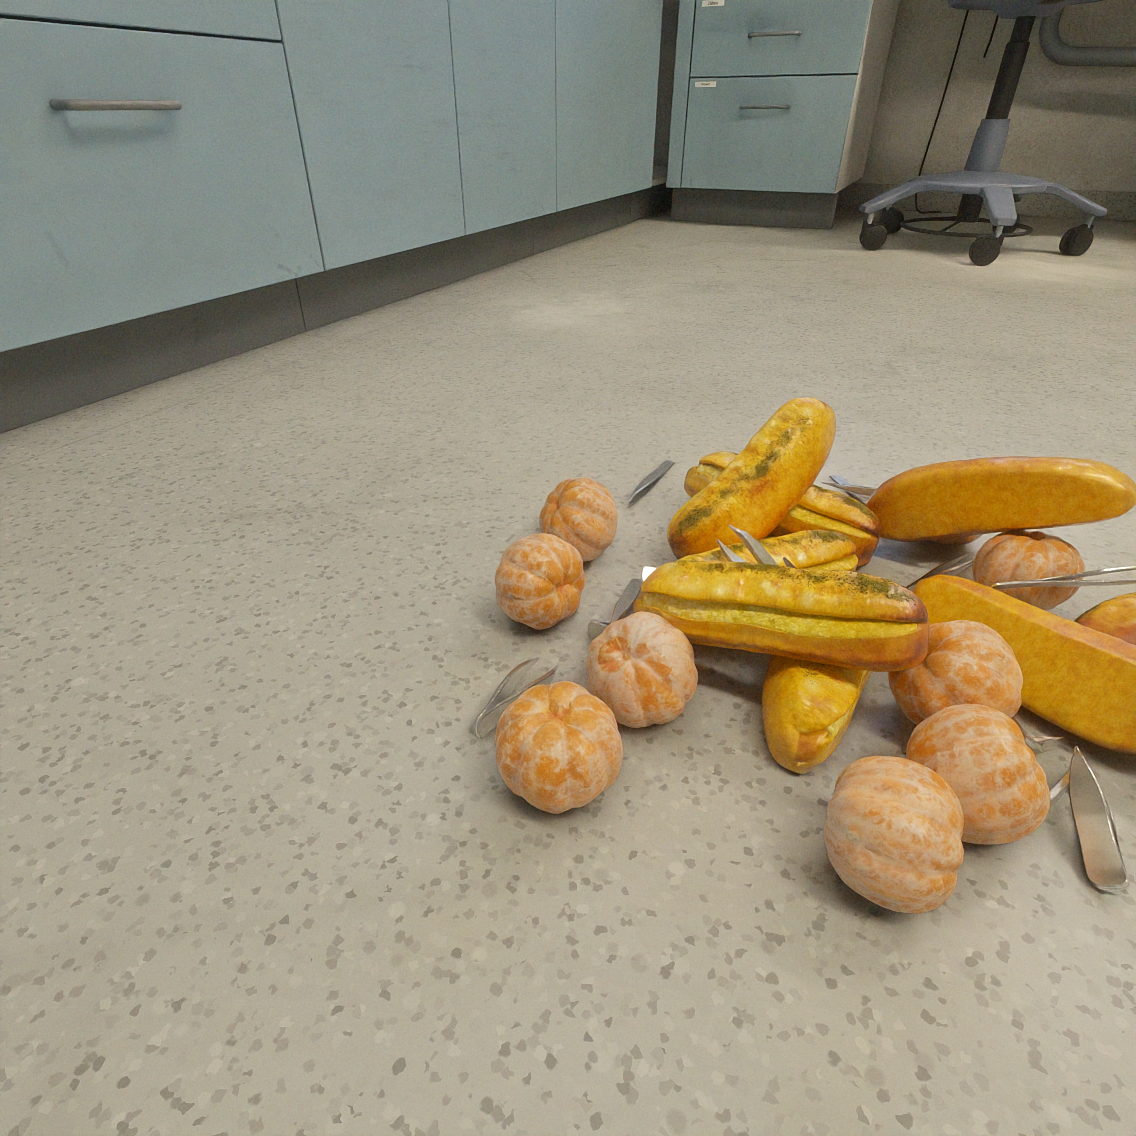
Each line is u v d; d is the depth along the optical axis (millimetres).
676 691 400
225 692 456
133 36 778
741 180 2083
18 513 658
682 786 391
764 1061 279
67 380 867
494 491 691
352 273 1242
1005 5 1547
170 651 490
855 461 746
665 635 403
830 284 1472
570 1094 270
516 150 1480
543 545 479
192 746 418
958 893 338
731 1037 287
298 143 1000
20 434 815
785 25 1859
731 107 2004
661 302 1347
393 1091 272
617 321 1231
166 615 525
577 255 1770
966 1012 294
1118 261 1654
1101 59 1935
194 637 503
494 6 1305
